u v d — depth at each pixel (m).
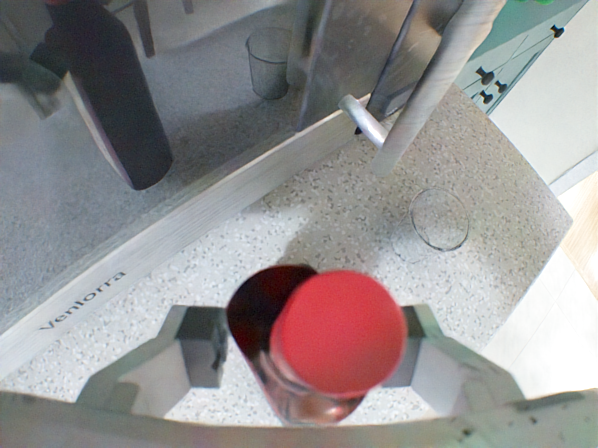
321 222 0.254
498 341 1.181
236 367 0.213
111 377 0.069
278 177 0.226
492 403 0.062
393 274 0.247
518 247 0.270
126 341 0.208
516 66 0.845
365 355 0.054
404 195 0.271
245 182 0.199
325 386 0.051
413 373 0.090
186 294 0.224
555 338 1.213
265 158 0.191
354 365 0.053
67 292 0.153
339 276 0.058
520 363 1.160
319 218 0.255
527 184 0.295
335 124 0.216
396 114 0.299
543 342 1.201
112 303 0.214
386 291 0.058
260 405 0.206
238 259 0.237
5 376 0.168
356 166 0.274
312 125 0.197
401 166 0.280
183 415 0.197
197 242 0.237
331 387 0.051
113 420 0.051
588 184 1.541
